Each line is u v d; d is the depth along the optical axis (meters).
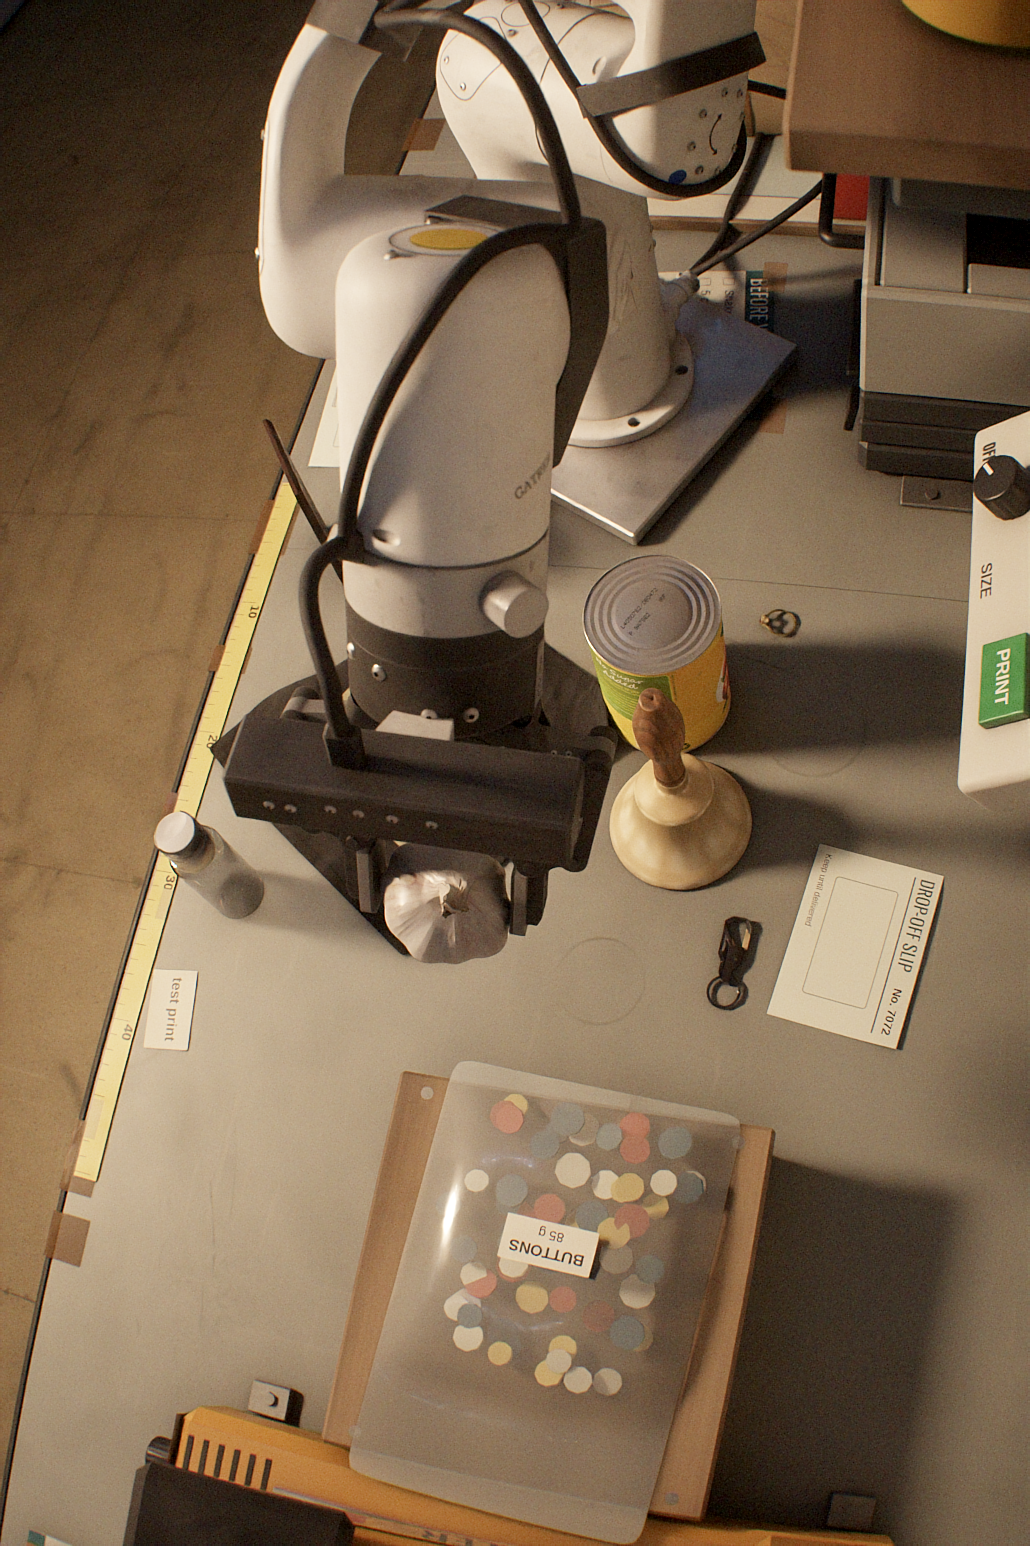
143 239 2.420
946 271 0.719
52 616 2.044
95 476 2.158
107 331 2.316
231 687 0.886
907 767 0.785
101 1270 0.729
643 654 0.729
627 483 0.887
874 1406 0.633
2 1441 1.492
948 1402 0.627
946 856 0.757
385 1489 0.599
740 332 0.930
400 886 0.584
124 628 2.007
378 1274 0.643
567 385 0.474
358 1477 0.603
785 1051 0.726
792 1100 0.713
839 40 0.348
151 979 0.805
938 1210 0.673
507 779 0.465
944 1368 0.636
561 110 0.644
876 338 0.751
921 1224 0.672
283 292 0.480
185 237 2.395
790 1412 0.640
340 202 0.473
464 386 0.418
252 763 0.470
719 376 0.915
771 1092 0.717
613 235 0.486
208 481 2.105
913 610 0.828
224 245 2.361
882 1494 0.611
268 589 0.916
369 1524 0.511
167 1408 0.687
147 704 1.938
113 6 2.916
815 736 0.803
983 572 0.700
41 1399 0.697
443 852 0.591
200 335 2.261
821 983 0.736
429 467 0.434
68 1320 0.718
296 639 0.894
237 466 2.108
